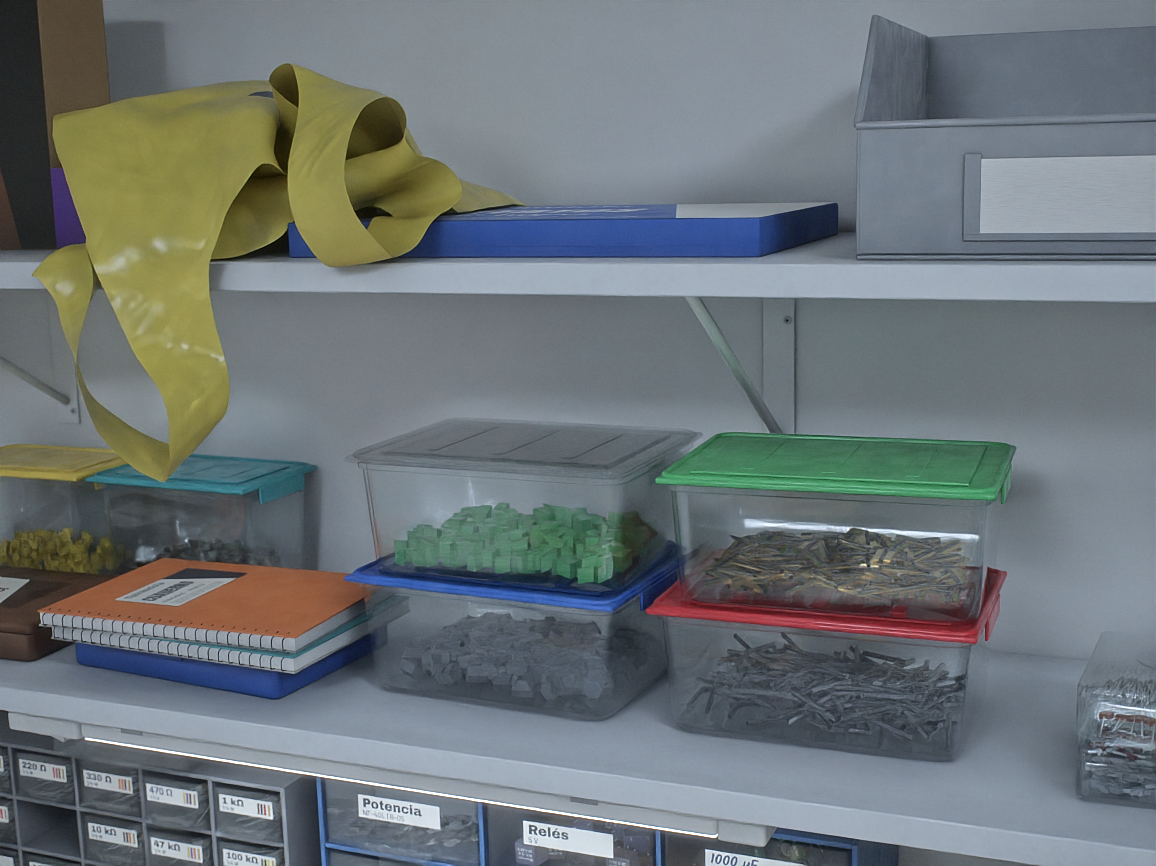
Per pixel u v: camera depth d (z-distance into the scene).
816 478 0.905
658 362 1.164
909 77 0.941
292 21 1.235
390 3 1.198
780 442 1.009
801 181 1.096
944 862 1.146
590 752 0.935
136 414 1.368
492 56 1.172
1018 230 0.782
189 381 0.930
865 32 1.060
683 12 1.108
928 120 0.788
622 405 1.182
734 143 1.111
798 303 1.113
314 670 1.071
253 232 0.961
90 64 1.161
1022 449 1.069
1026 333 1.054
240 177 0.910
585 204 1.164
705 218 0.865
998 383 1.068
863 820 0.844
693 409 1.160
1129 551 1.053
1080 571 1.069
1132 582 1.056
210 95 1.008
